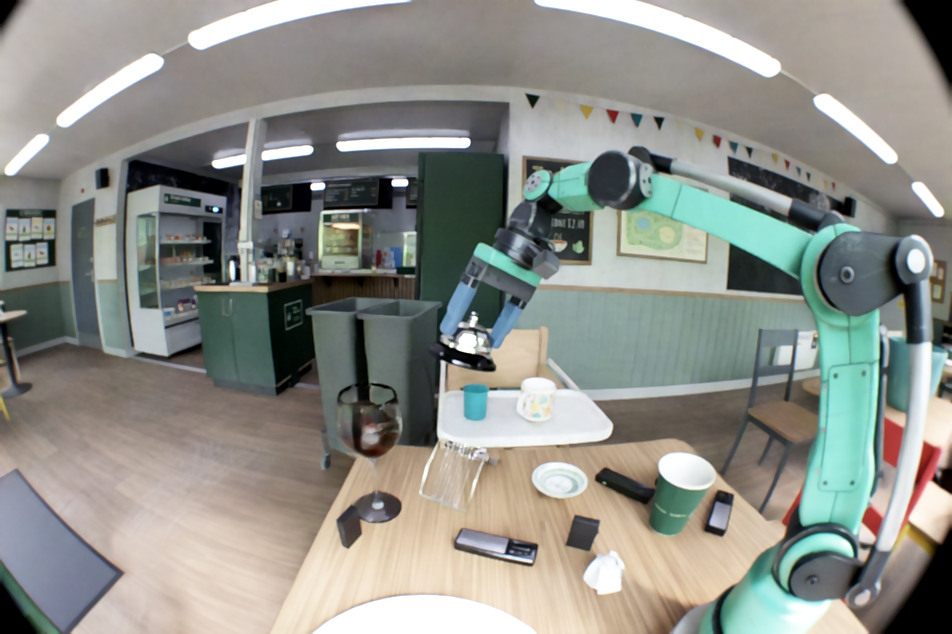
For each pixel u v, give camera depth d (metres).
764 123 1.776
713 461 1.519
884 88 0.549
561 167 2.277
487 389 0.792
